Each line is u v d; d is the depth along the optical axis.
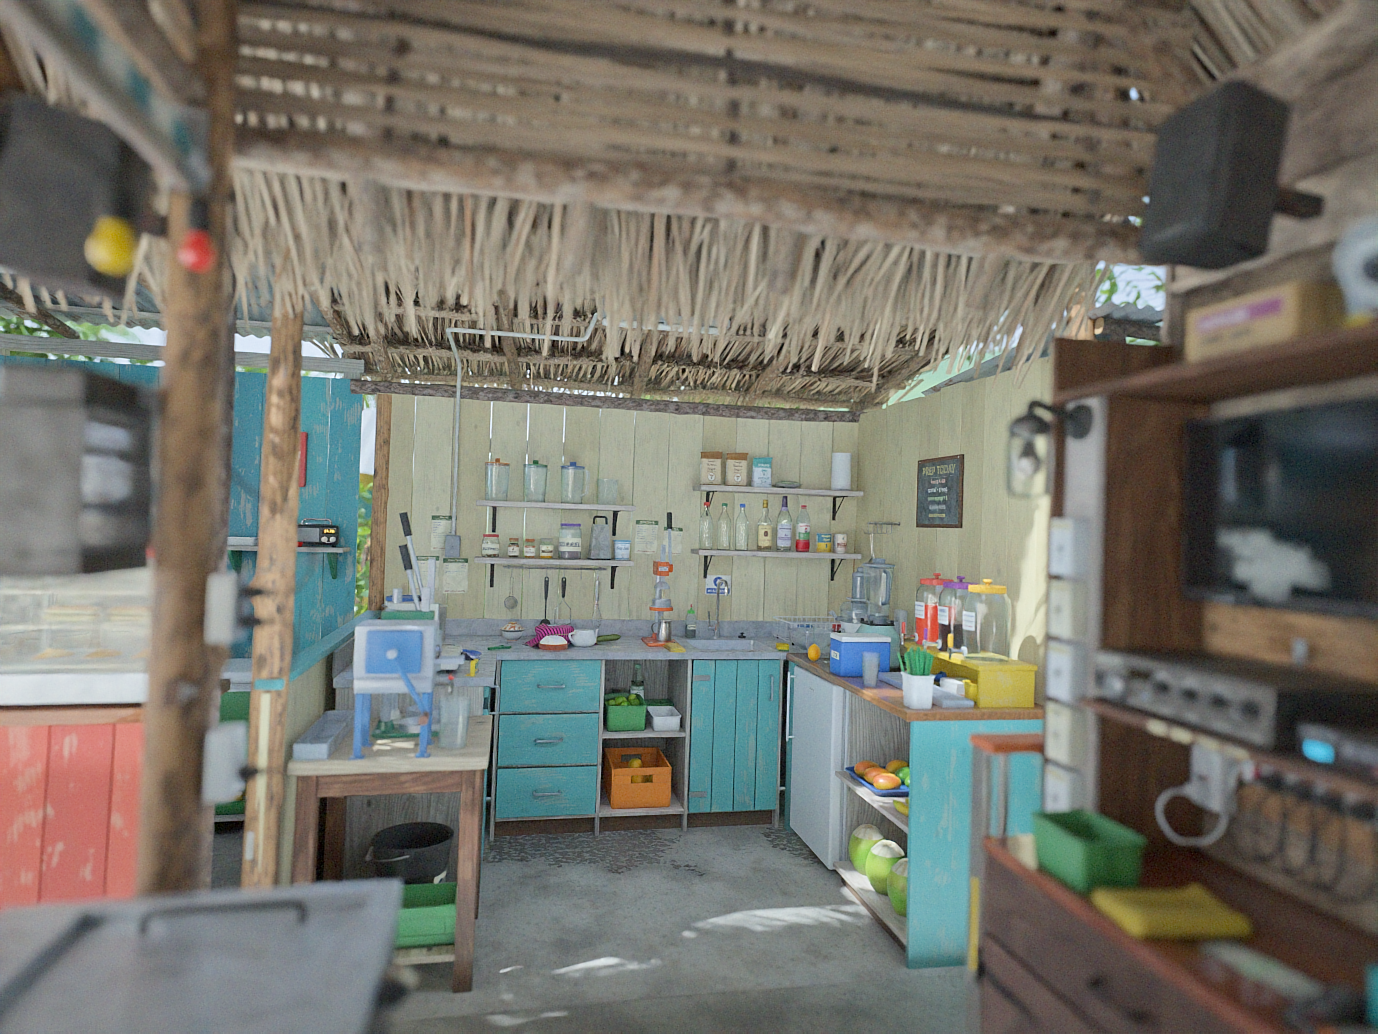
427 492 4.649
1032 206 1.971
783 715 5.009
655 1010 2.746
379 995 1.370
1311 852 1.576
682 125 2.233
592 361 4.699
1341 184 1.654
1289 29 1.932
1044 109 2.215
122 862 2.484
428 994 2.800
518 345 4.594
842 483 4.965
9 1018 1.177
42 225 1.459
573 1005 2.758
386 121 1.675
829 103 1.871
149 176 1.603
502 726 4.123
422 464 4.645
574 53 1.770
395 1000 1.389
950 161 1.946
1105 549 1.848
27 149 1.449
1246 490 1.662
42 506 1.342
